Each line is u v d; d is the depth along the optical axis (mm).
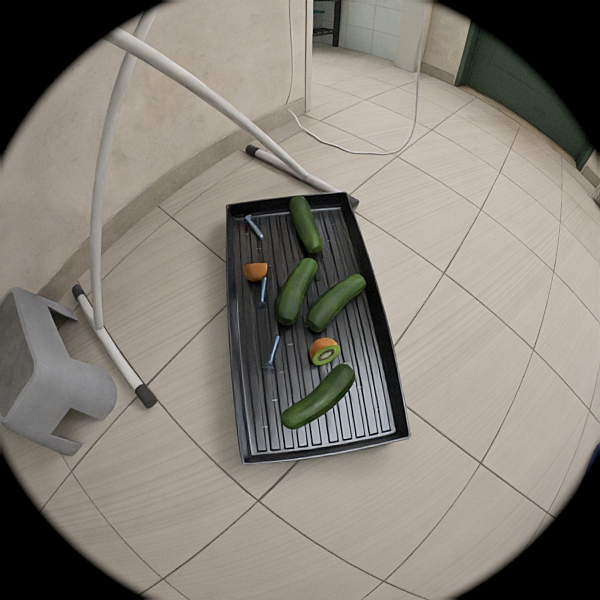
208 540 391
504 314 584
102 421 480
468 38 870
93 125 415
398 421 481
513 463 436
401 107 981
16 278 447
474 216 712
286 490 443
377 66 1238
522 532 352
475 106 1091
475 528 382
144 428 482
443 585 324
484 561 337
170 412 499
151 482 435
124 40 182
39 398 327
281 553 386
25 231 416
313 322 527
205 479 447
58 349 405
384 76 1157
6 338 341
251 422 495
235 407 461
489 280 623
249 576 359
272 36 564
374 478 450
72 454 434
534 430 461
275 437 482
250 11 448
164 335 565
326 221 682
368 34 1235
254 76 648
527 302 598
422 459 460
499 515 386
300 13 539
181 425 489
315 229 623
